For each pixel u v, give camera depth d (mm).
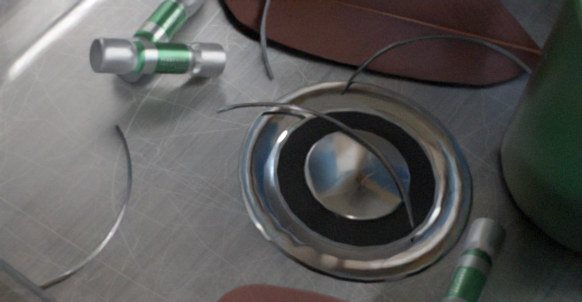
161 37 496
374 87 507
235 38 514
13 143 471
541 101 447
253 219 466
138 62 473
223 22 518
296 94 500
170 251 454
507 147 484
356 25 517
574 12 416
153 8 517
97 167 470
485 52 522
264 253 459
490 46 520
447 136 498
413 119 501
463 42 522
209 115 491
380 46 514
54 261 446
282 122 492
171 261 452
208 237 460
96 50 469
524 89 475
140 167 473
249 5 518
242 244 460
